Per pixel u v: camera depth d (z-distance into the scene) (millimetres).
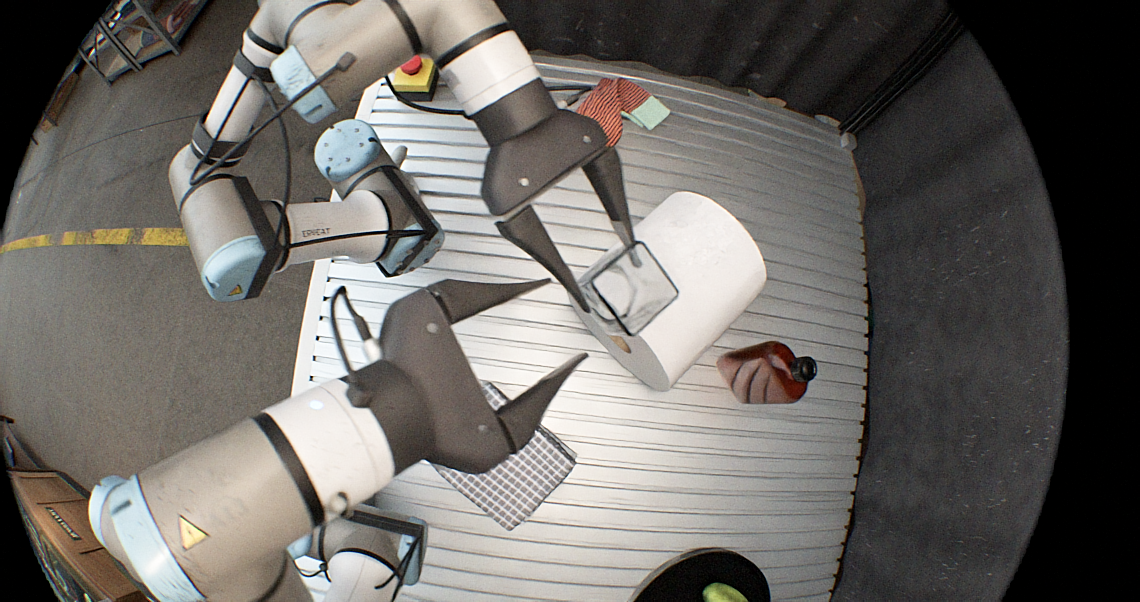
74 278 1450
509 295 316
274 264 381
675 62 753
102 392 1386
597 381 709
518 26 715
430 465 691
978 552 327
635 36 711
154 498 134
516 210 342
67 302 1434
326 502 186
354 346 712
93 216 1492
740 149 767
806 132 778
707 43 680
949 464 465
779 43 627
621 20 669
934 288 550
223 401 1398
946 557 404
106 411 1376
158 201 1496
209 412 1391
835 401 721
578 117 332
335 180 549
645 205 747
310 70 244
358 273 727
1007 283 362
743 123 775
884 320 694
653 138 772
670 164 759
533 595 676
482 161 756
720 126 785
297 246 382
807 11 520
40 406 1357
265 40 276
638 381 722
